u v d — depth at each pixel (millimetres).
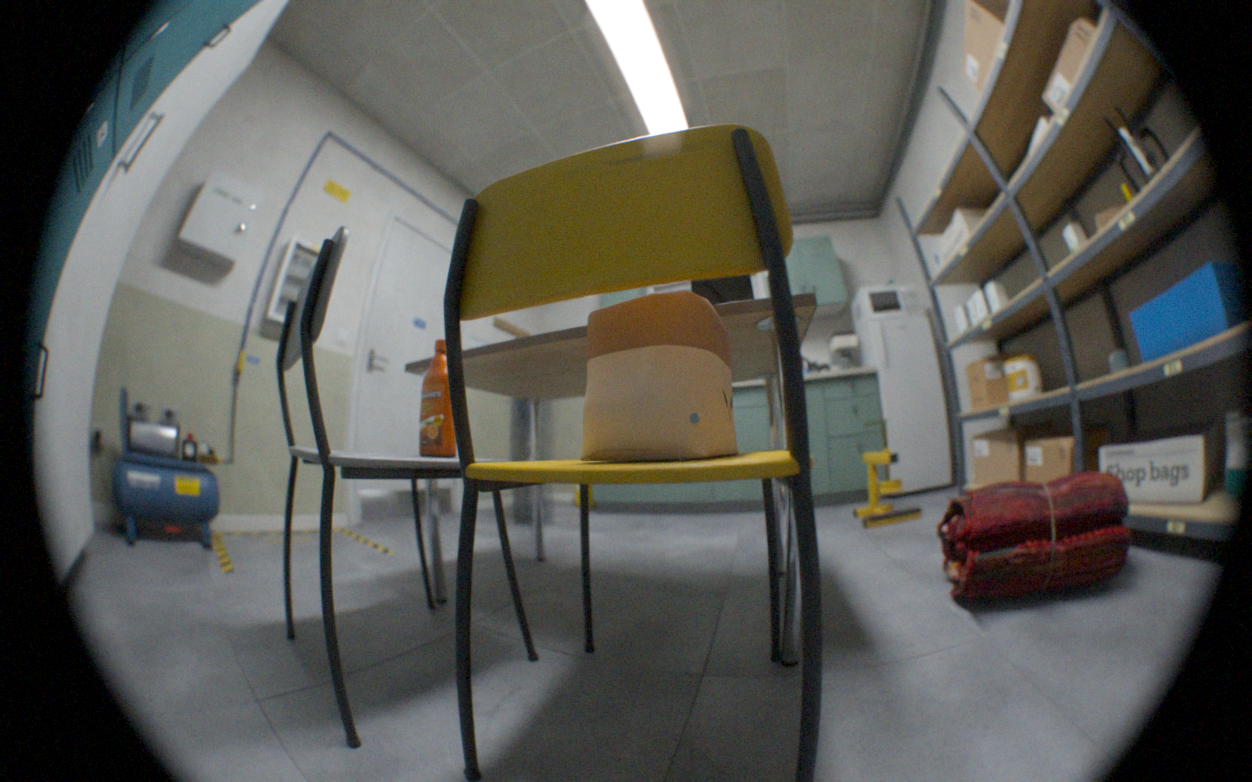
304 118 1031
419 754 226
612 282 306
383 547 1200
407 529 1601
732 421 470
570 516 2388
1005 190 659
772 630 538
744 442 2230
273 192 990
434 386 623
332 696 265
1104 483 254
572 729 359
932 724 203
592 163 345
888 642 467
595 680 510
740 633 668
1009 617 331
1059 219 606
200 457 566
